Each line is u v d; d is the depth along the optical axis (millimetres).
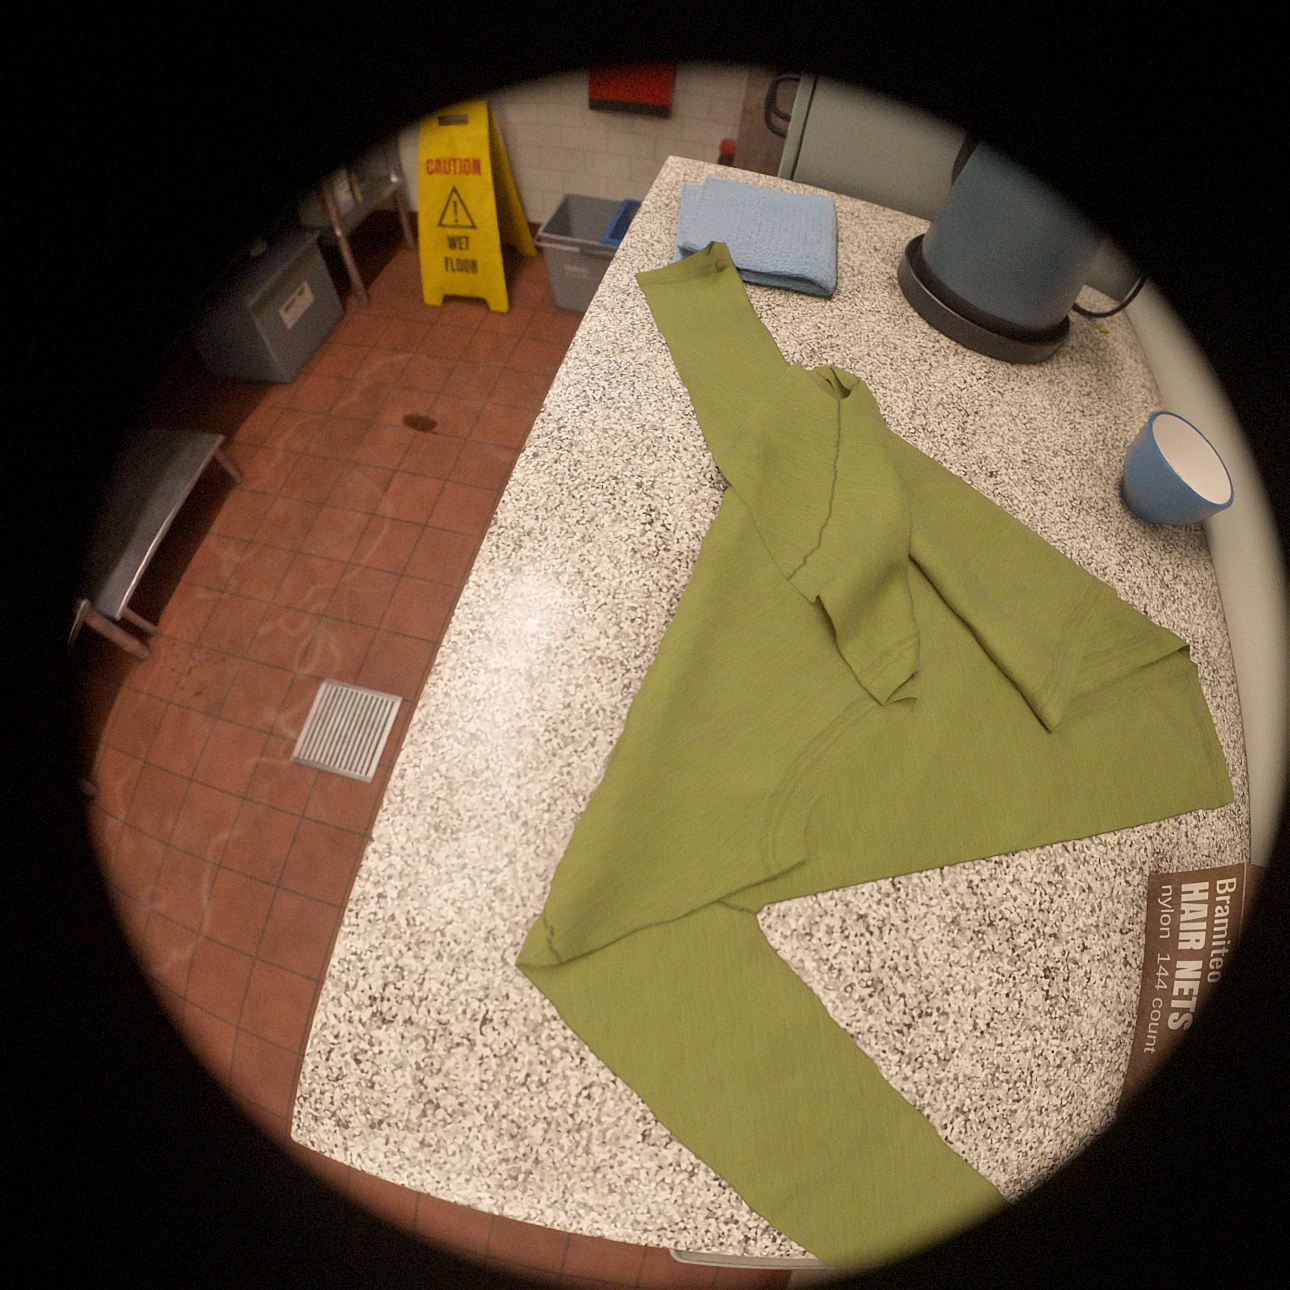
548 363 1590
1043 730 323
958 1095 249
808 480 362
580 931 250
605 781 274
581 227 1621
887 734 312
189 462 1172
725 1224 220
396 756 1147
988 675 333
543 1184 219
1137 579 380
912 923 278
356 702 1173
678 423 380
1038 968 275
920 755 309
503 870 267
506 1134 226
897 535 327
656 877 269
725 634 317
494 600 318
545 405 374
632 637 319
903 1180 230
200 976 938
